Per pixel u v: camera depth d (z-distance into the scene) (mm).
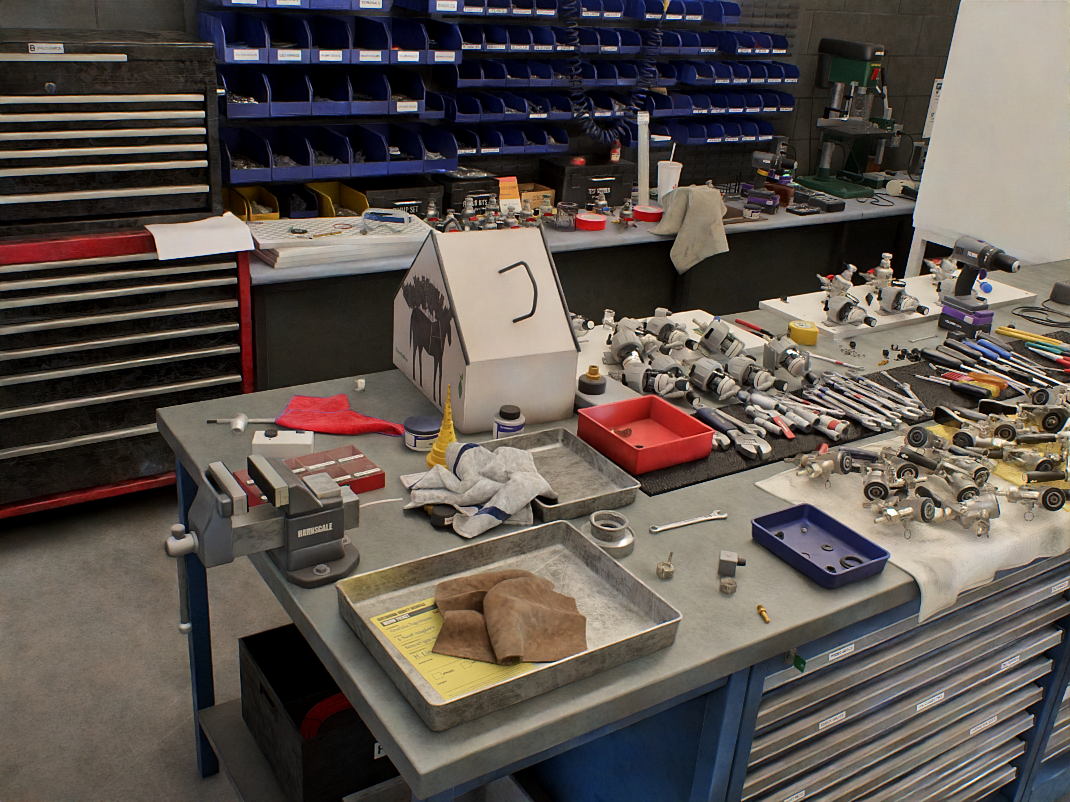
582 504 1791
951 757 2166
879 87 5417
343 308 3590
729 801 1695
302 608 1510
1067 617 2204
